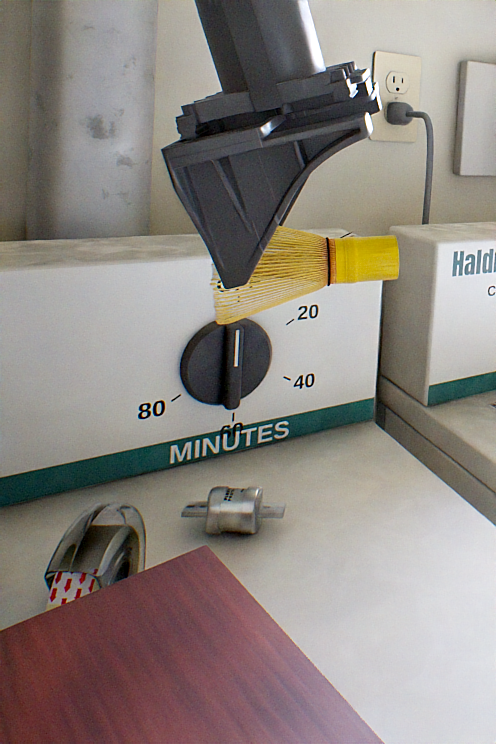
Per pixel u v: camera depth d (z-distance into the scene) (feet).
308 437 1.935
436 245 2.153
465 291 2.233
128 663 0.725
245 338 1.763
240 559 1.395
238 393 1.721
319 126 1.071
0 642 0.740
